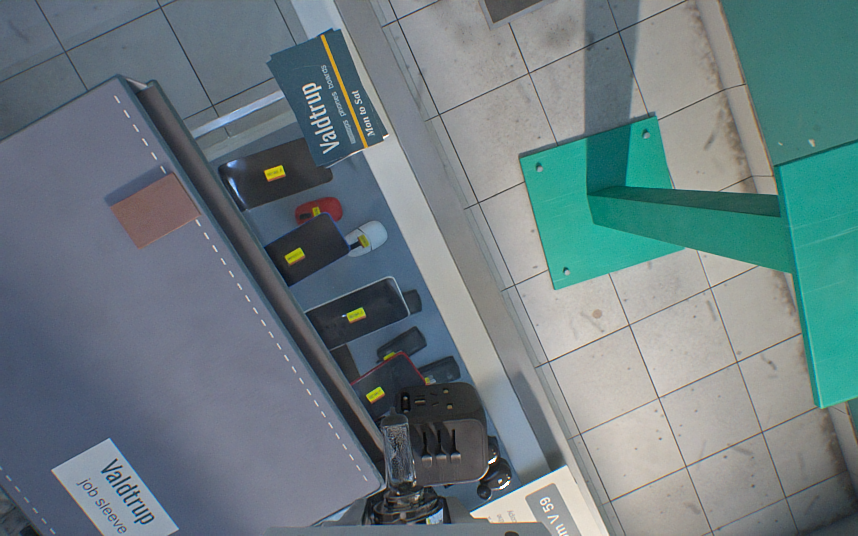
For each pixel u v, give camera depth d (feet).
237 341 0.970
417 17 3.933
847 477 4.961
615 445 4.716
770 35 3.555
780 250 2.190
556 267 4.327
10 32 3.747
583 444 4.689
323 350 1.087
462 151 4.139
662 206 3.059
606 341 4.525
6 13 3.723
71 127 0.882
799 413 4.797
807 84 3.447
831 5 3.041
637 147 4.195
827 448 4.887
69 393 0.964
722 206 2.566
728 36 3.903
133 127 0.889
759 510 4.958
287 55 0.955
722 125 4.257
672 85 4.167
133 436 0.988
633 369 4.593
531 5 3.963
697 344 4.594
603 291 4.439
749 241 2.373
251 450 1.011
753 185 4.368
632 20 4.053
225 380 0.982
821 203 1.643
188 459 1.005
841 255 1.680
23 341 0.941
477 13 3.959
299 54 0.956
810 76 3.397
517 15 3.973
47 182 0.895
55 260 0.919
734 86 4.114
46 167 0.890
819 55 3.265
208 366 0.974
